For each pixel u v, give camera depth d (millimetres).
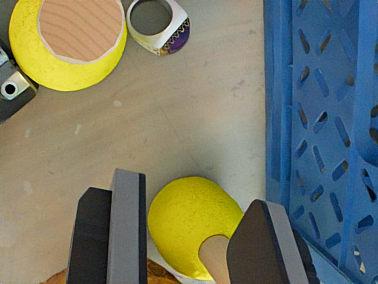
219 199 214
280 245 94
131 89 206
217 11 197
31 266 241
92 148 217
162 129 223
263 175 256
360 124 161
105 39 79
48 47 77
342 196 187
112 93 205
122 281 73
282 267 90
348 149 173
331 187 194
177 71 208
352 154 167
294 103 206
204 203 210
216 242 203
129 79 203
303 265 99
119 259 76
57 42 76
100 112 208
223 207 211
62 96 198
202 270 218
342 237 189
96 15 76
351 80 238
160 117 219
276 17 196
